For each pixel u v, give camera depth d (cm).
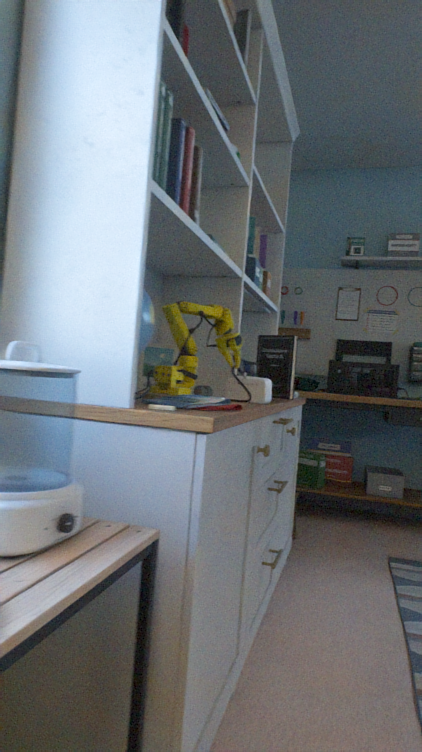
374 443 359.5
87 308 93.1
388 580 233.7
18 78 101.2
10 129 100.1
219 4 123.8
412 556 270.5
